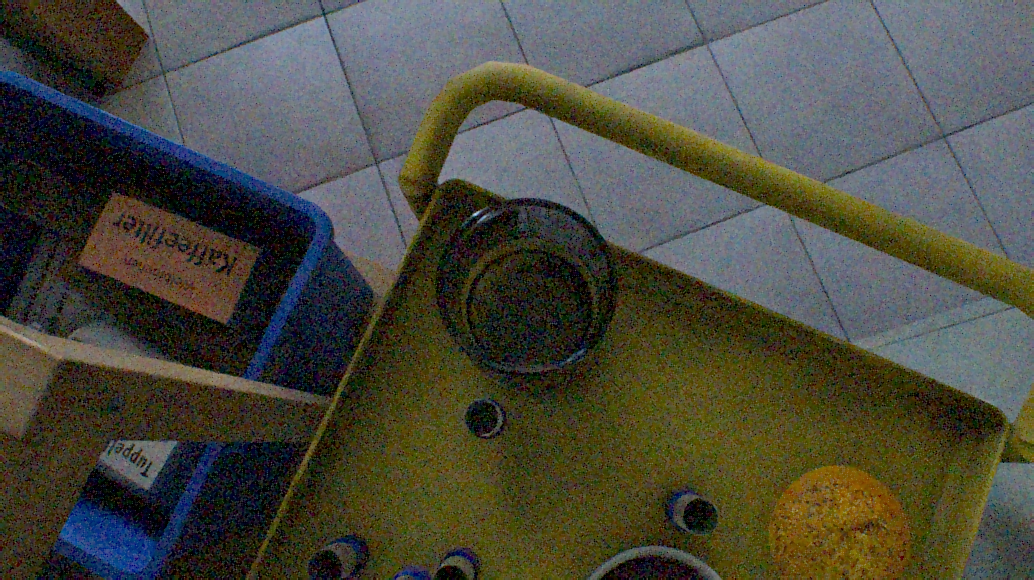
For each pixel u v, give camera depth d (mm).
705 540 414
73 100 583
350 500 425
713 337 437
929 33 1273
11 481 274
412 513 423
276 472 704
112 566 508
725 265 1200
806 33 1280
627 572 374
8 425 255
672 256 1206
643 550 362
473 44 1296
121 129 576
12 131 626
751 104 1256
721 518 416
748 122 1250
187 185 675
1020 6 1278
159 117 1288
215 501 578
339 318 691
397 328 445
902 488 416
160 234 606
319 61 1299
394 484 426
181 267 600
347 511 424
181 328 669
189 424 372
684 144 400
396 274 421
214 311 591
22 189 630
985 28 1272
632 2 1303
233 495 613
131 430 322
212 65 1305
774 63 1270
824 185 395
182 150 571
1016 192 1209
